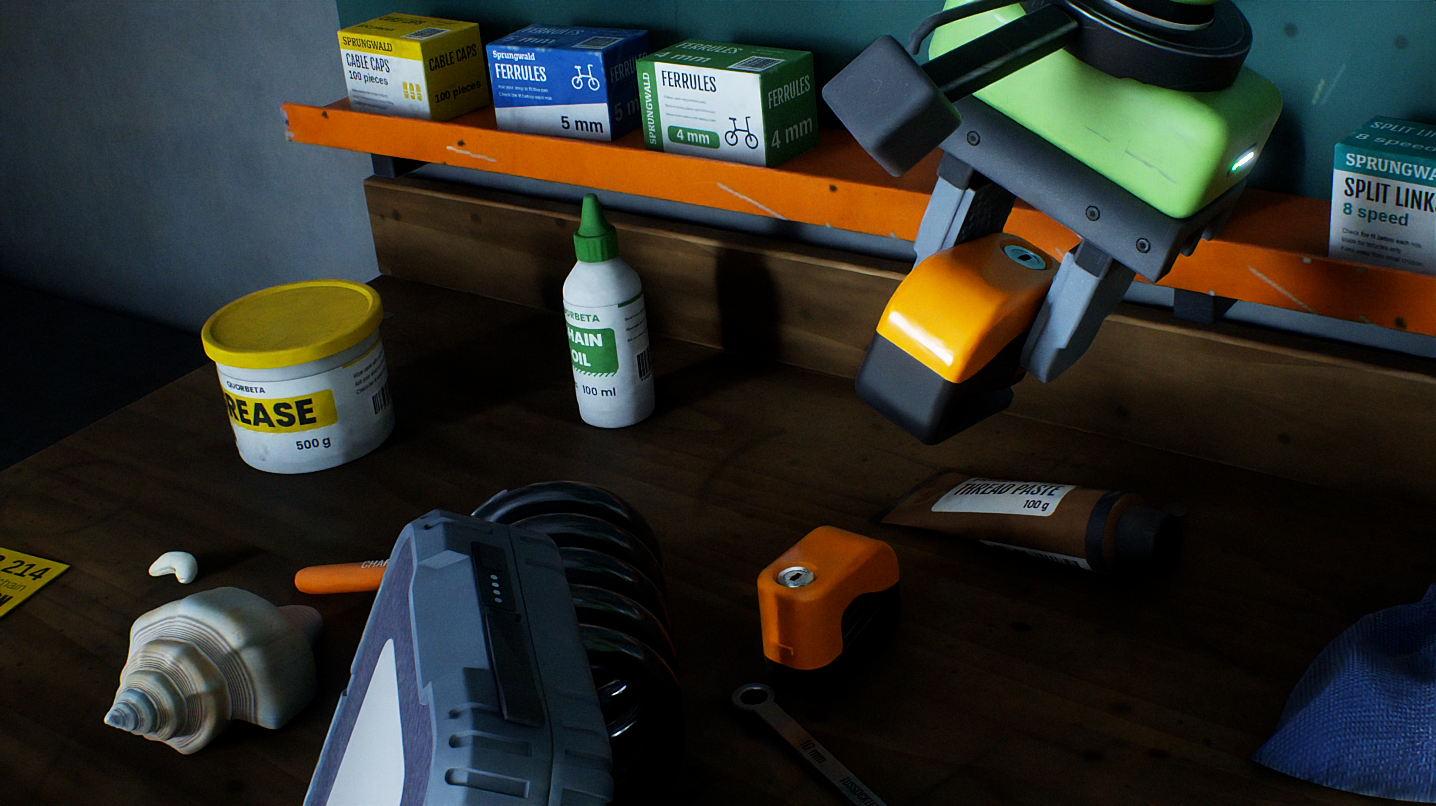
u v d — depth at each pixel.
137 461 0.943
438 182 1.108
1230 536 0.767
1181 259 0.687
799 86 0.836
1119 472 0.829
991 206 0.535
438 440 0.930
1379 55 0.695
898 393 0.518
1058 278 0.510
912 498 0.815
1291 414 0.789
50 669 0.759
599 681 0.704
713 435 0.905
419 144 0.939
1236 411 0.807
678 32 0.922
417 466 0.905
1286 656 0.682
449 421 0.949
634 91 0.907
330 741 0.552
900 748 0.657
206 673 0.669
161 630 0.684
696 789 0.646
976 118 0.497
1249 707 0.655
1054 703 0.672
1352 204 0.661
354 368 0.899
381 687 0.498
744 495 0.845
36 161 1.442
